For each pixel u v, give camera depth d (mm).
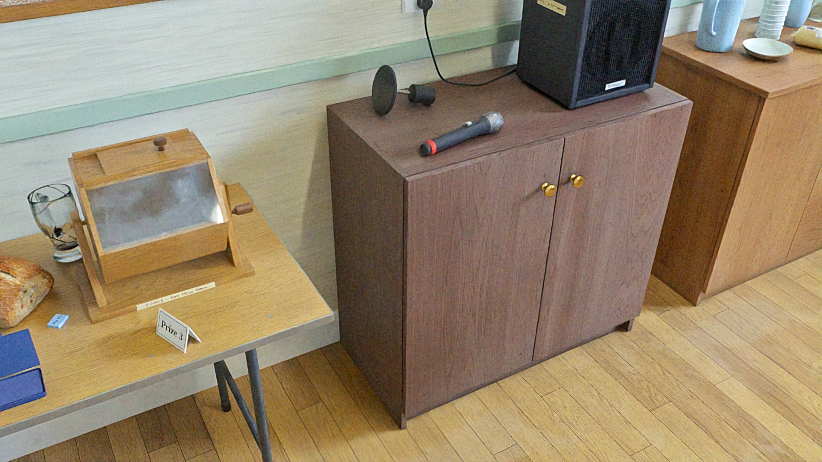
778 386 2320
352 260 2120
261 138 1946
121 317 1499
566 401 2257
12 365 1346
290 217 2124
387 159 1726
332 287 2346
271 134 1955
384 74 1884
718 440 2142
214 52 1764
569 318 2259
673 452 2104
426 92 1932
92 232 1371
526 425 2178
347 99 2017
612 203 2070
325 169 2099
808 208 2633
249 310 1523
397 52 1999
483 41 2124
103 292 1539
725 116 2293
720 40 2347
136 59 1682
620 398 2270
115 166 1413
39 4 1506
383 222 1837
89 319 1493
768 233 2580
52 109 1636
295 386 2292
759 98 2170
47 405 1306
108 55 1647
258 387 1637
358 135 1825
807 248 2795
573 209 1996
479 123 1800
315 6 1832
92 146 1733
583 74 1905
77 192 1469
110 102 1684
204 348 1429
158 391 2188
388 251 1861
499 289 2013
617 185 2039
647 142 2008
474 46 2118
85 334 1457
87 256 1460
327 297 2358
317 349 2428
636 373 2358
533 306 2133
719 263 2514
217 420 2177
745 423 2195
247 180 1990
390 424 2174
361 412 2210
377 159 1762
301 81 1899
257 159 1972
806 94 2247
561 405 2243
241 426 2160
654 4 1918
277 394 2264
